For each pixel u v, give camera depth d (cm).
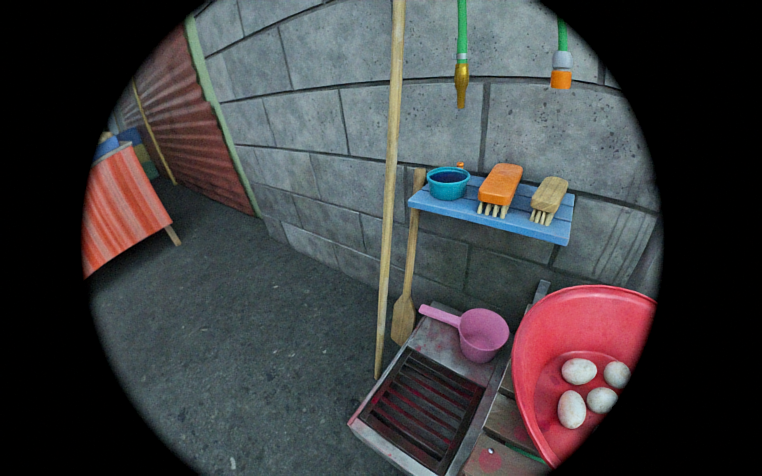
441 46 46.6
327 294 114.6
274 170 110.6
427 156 62.5
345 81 64.4
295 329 101.2
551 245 54.9
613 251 46.6
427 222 74.0
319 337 97.0
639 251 42.8
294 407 76.5
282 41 69.3
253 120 99.7
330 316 104.5
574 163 43.7
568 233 37.1
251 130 104.6
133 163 129.3
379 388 70.3
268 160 109.2
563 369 38.2
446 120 54.7
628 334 37.5
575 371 36.3
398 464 54.1
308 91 74.5
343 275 123.4
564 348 42.3
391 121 48.6
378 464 61.7
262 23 68.8
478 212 44.4
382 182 76.1
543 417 35.1
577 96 37.7
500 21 38.3
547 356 41.4
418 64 51.4
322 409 75.3
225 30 79.9
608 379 34.9
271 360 90.9
